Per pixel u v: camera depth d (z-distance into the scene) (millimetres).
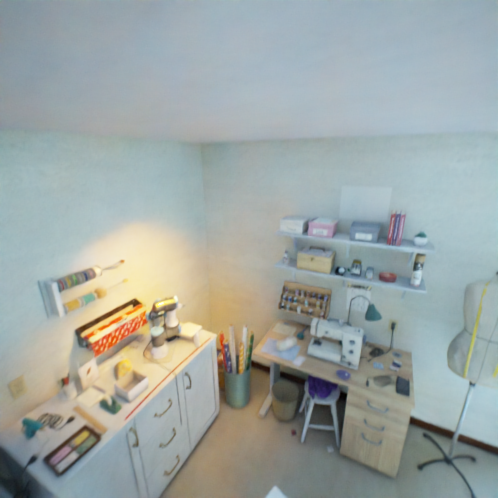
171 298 1995
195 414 2221
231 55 437
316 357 2261
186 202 2610
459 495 1987
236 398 2636
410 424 2515
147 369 1935
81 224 1747
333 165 2178
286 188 2409
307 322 2713
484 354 1740
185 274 2752
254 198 2578
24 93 667
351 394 2026
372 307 2124
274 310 2851
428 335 2230
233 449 2308
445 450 2291
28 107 839
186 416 2094
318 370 2122
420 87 643
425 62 475
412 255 2051
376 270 2266
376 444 2005
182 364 1980
